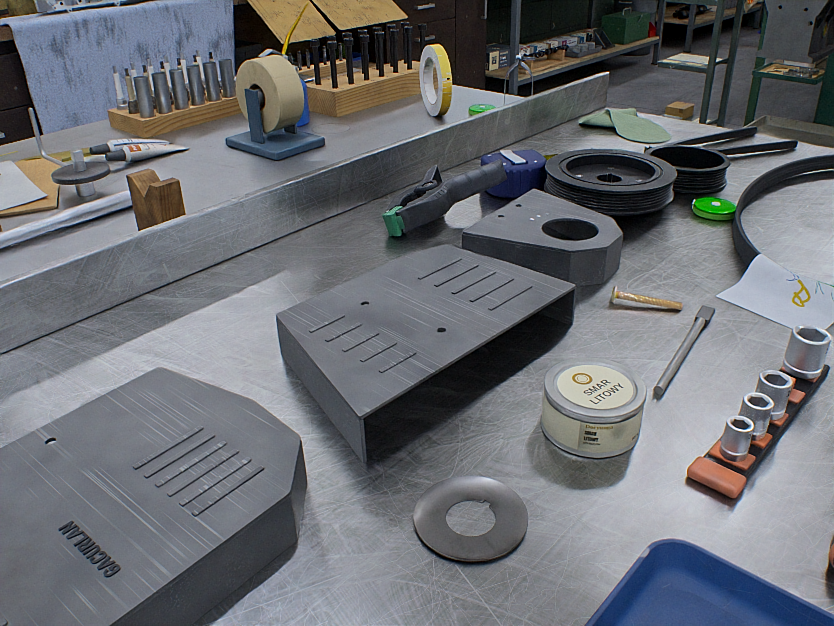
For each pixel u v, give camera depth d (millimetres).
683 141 1051
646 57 6019
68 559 368
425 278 634
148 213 826
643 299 659
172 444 445
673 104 3209
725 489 449
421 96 1415
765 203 876
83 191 970
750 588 370
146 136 1211
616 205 812
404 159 927
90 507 401
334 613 385
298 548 424
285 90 1068
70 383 575
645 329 628
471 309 585
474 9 4033
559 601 388
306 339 551
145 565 365
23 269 783
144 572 361
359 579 404
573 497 456
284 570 410
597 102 1257
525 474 475
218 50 2876
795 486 458
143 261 691
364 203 899
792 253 753
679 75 5405
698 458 471
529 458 488
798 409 520
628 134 1126
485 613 383
